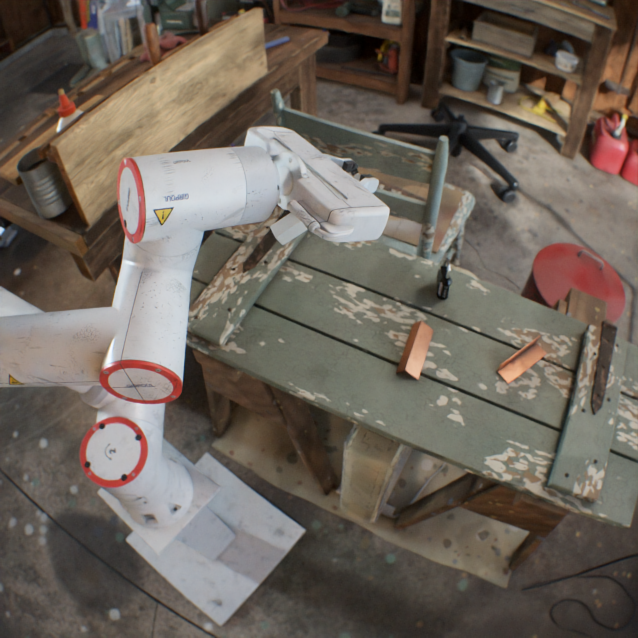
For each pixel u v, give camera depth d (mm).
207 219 439
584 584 1122
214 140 1011
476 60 2312
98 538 1242
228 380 966
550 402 748
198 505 843
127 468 670
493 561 1198
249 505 1309
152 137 801
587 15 1604
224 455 1410
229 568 1200
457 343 820
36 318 433
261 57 984
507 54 2002
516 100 2320
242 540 1249
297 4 2382
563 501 649
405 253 938
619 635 1001
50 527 1247
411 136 2311
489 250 1863
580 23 1662
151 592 1157
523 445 708
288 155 499
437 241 1273
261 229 955
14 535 1217
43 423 1455
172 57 758
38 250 1927
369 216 474
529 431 721
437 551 1228
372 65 2529
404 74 2331
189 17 1177
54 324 425
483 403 753
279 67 1066
